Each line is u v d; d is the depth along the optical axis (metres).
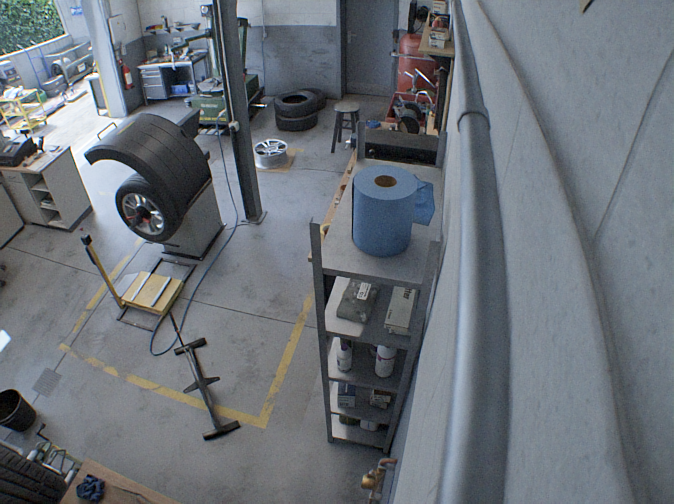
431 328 1.192
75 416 2.481
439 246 1.170
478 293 0.152
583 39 0.197
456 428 0.115
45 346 2.936
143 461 2.291
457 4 0.716
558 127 0.250
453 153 1.387
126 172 5.053
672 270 0.105
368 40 6.059
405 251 1.408
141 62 6.268
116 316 3.237
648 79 0.127
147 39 6.434
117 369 2.836
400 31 5.530
